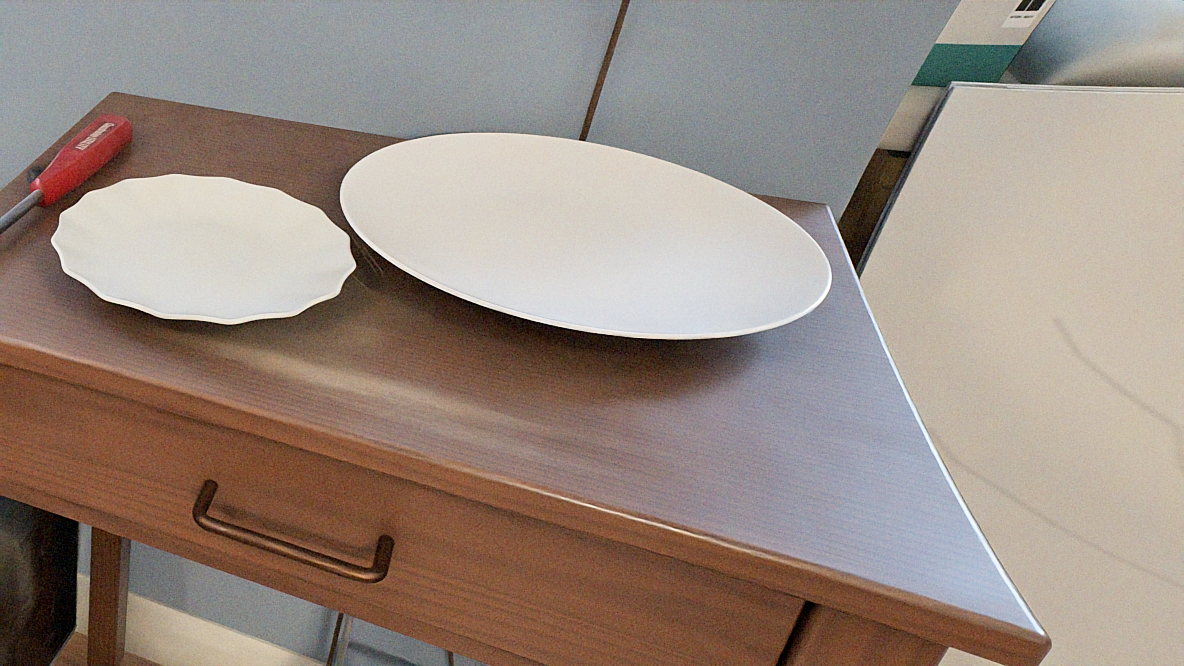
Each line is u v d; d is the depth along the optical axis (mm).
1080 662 948
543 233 700
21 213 713
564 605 541
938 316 893
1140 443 884
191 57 920
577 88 803
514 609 555
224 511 610
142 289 637
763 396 566
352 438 534
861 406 561
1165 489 890
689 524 484
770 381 578
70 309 631
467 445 528
